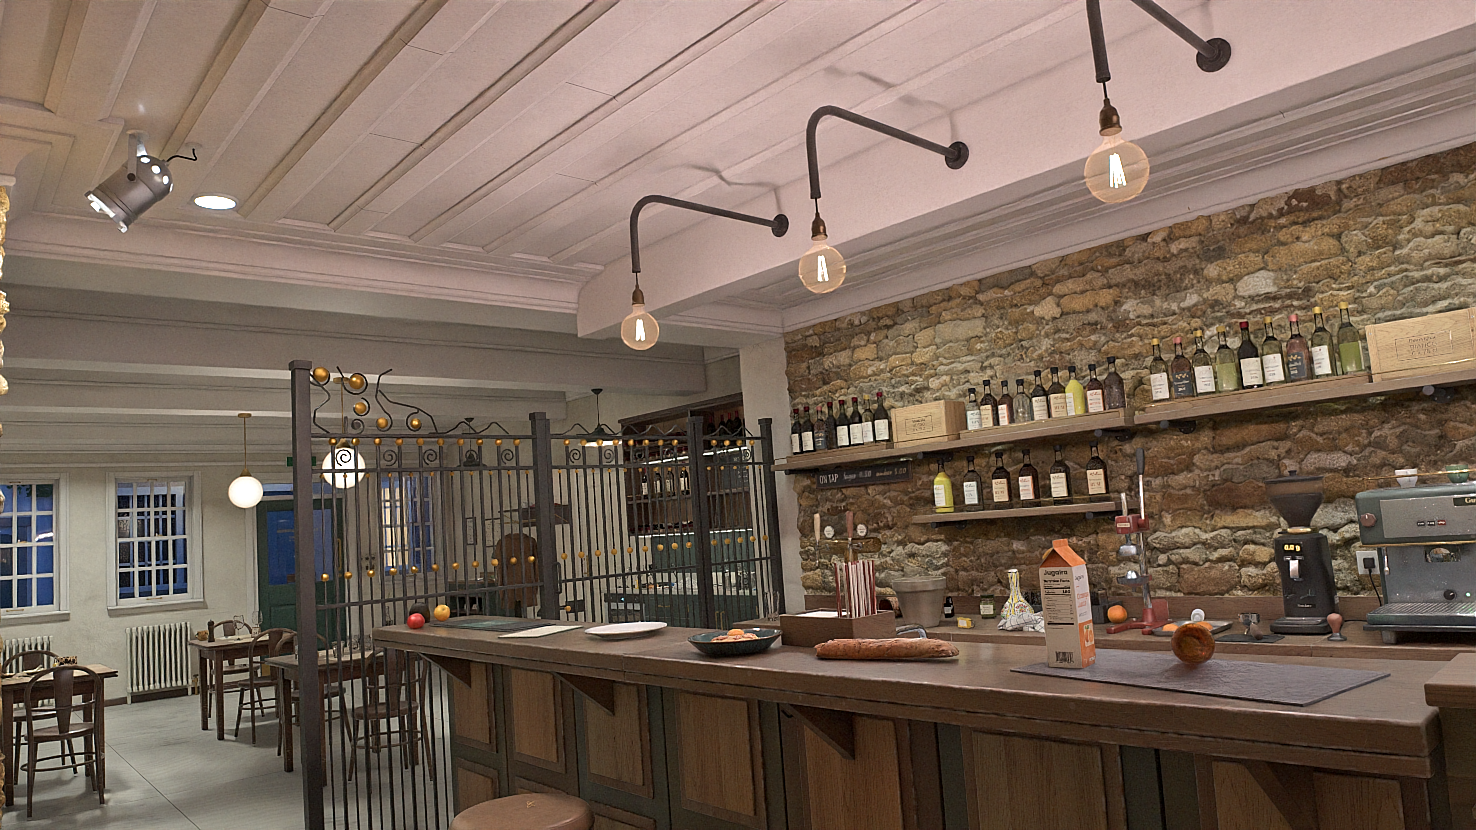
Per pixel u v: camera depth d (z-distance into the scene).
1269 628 3.193
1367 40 2.106
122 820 5.030
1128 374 4.010
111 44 2.144
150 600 9.638
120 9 2.009
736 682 2.076
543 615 4.434
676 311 4.202
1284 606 3.270
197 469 10.032
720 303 5.168
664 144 3.065
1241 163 3.534
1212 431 3.743
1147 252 3.949
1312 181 3.460
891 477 4.897
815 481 5.301
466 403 9.124
